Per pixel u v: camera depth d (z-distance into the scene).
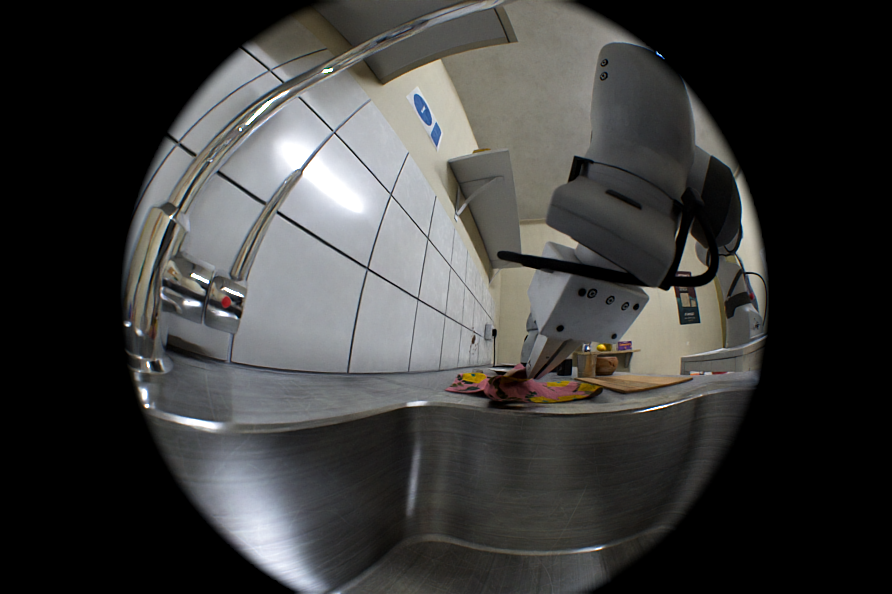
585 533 0.052
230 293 0.057
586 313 0.118
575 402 0.165
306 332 0.169
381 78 0.209
